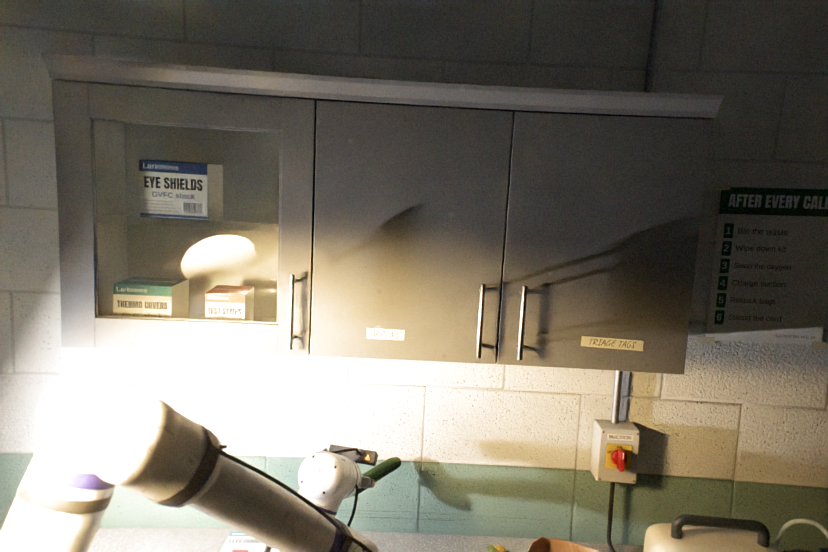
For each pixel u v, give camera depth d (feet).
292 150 4.936
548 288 5.122
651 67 5.853
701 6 5.893
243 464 3.847
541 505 6.547
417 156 4.957
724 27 5.923
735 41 5.941
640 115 4.953
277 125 4.908
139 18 5.829
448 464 6.478
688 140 4.975
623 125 4.951
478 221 5.036
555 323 5.163
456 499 6.526
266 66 5.902
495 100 4.881
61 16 5.822
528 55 5.933
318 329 5.138
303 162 4.950
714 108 4.914
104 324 5.104
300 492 5.126
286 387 6.331
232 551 5.888
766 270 6.230
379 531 6.499
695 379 6.388
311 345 5.156
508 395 6.383
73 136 4.899
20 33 5.838
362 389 6.348
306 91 4.861
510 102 4.892
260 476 4.115
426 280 5.096
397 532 6.497
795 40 5.951
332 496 5.044
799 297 6.271
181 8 5.825
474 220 5.035
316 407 6.365
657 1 5.781
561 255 5.086
